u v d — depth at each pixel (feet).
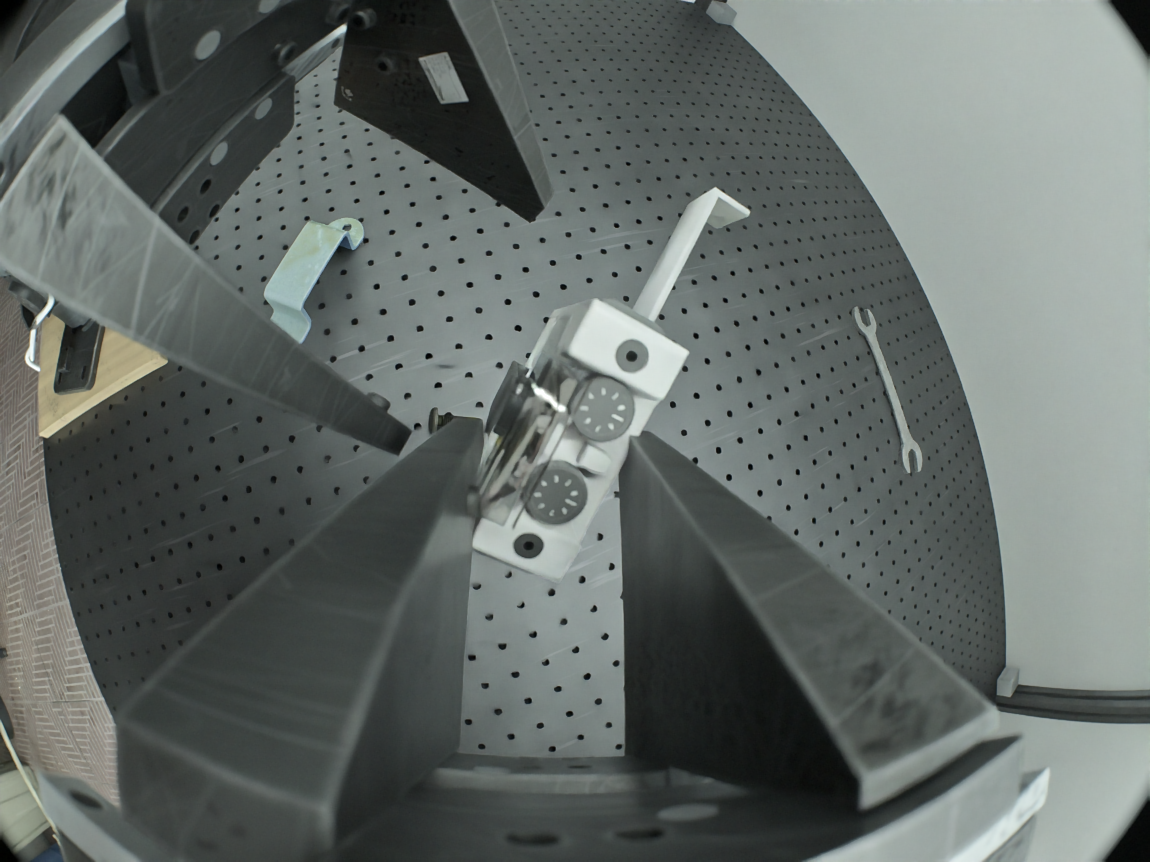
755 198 1.541
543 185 0.376
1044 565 1.232
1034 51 0.475
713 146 1.564
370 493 0.204
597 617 1.132
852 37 1.308
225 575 0.957
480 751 0.998
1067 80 0.408
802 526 1.298
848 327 1.504
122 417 0.952
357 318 1.164
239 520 0.997
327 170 1.234
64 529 0.817
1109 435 0.822
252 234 1.145
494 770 0.182
